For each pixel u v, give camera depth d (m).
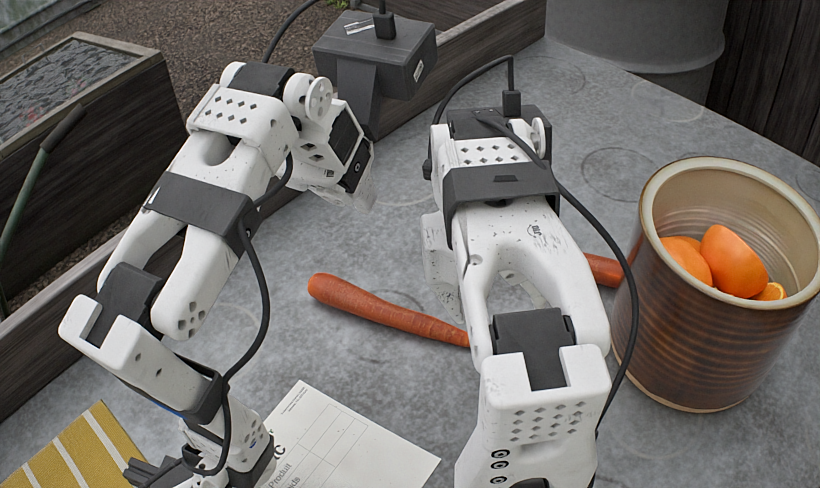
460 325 0.612
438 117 0.409
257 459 0.410
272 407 0.556
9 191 1.612
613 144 0.792
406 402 0.558
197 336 0.610
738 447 0.506
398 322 0.597
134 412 0.551
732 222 0.556
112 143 1.843
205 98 0.332
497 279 0.649
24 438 0.525
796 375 0.550
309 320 0.621
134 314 0.282
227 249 0.302
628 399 0.549
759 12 1.666
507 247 0.310
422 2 2.588
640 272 0.478
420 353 0.592
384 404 0.557
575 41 1.508
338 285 0.615
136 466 0.489
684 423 0.528
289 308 0.632
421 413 0.550
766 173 0.506
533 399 0.242
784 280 0.522
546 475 0.297
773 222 0.522
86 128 1.739
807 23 1.565
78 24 3.165
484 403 0.254
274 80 0.336
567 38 1.517
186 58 2.718
